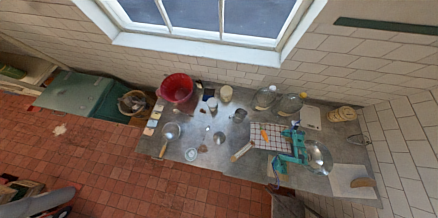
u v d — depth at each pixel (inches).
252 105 36.82
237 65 28.04
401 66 19.86
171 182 58.91
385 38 16.37
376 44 17.34
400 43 16.62
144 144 32.68
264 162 30.43
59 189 53.69
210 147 32.09
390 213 25.65
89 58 39.57
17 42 37.34
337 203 36.70
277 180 28.82
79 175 60.82
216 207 54.74
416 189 22.92
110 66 42.20
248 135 33.20
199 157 31.15
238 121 31.80
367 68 21.56
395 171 26.01
